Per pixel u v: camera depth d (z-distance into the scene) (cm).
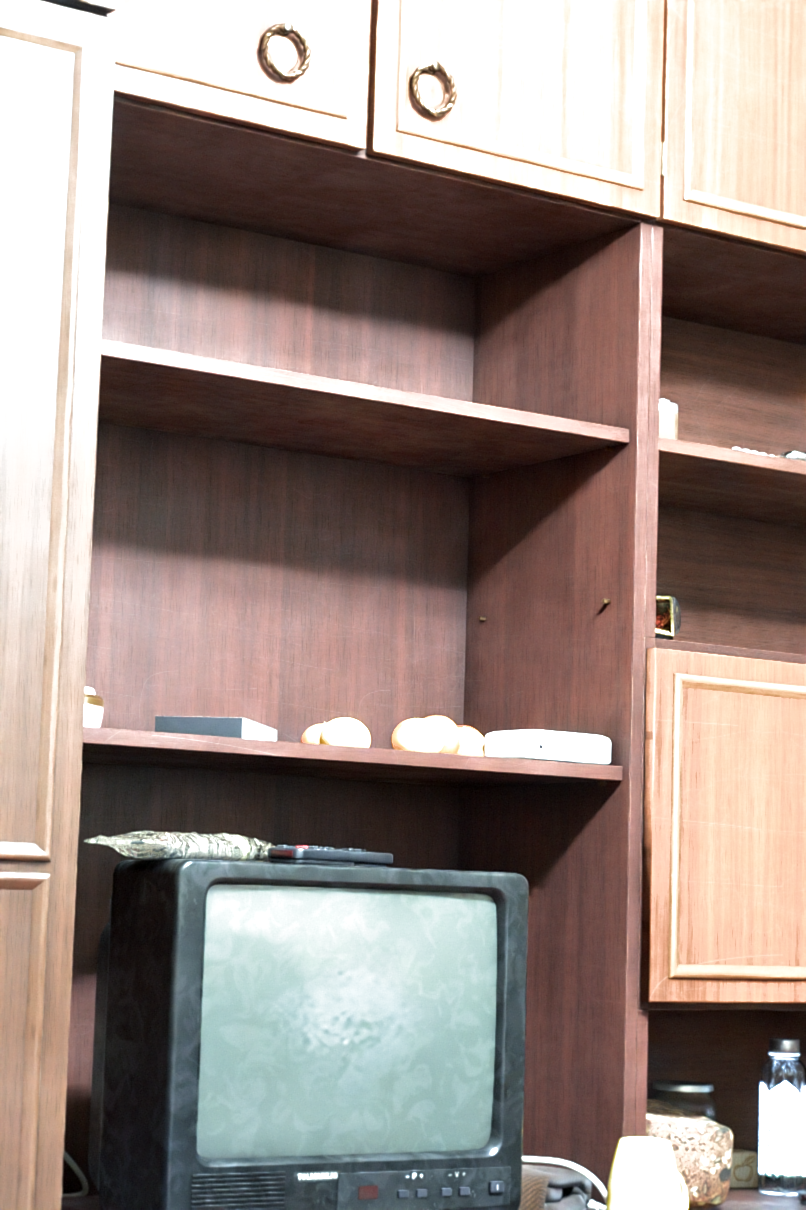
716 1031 362.6
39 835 237.3
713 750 315.7
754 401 377.3
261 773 321.6
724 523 371.8
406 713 336.7
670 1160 284.2
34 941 236.1
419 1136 265.5
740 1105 363.9
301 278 333.1
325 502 332.2
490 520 340.9
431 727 308.5
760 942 317.4
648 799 310.1
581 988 314.5
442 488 343.2
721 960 313.5
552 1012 319.0
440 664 340.5
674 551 365.9
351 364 336.5
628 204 315.4
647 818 309.9
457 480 344.8
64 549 241.0
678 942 309.5
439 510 342.6
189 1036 249.9
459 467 338.0
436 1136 266.8
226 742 279.8
